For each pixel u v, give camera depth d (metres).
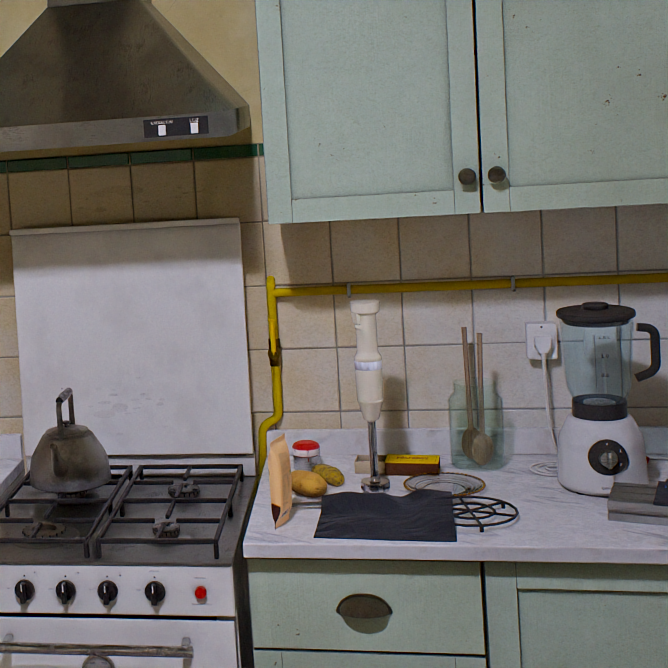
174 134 2.636
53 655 2.662
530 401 2.989
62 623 2.649
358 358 2.768
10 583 2.669
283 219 2.768
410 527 2.571
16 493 3.004
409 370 3.043
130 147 3.138
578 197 2.629
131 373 3.127
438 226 2.988
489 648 2.501
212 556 2.597
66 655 2.656
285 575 2.575
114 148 3.147
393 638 2.541
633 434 2.663
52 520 2.891
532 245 2.946
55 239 3.154
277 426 3.131
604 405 2.666
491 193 2.665
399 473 2.900
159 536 2.622
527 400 2.990
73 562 2.628
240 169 3.076
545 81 2.623
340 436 3.079
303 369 3.100
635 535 2.451
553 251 2.938
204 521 2.699
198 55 3.001
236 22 3.044
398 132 2.700
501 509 2.639
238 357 3.065
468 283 2.963
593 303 2.690
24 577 2.660
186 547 2.658
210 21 3.057
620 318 2.625
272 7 2.720
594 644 2.464
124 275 3.118
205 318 3.078
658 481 2.742
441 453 3.030
